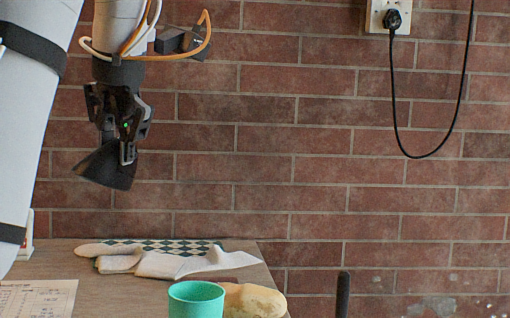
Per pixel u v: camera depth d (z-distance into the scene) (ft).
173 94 4.563
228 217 4.774
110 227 4.670
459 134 4.902
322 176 4.815
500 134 4.946
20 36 1.667
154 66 4.511
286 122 4.707
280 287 4.926
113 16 2.991
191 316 2.836
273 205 4.804
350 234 4.926
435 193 4.960
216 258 4.216
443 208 4.991
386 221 4.947
